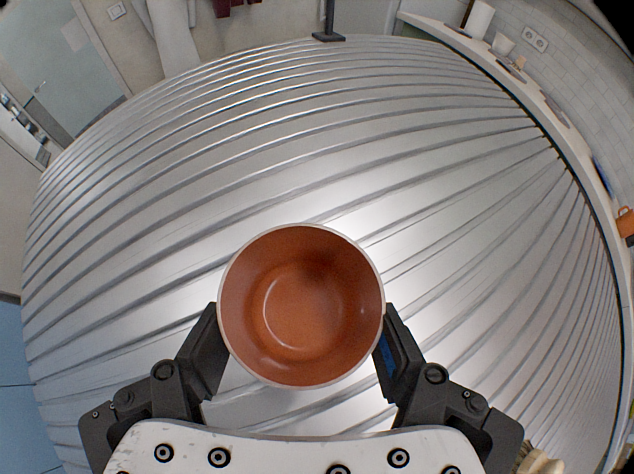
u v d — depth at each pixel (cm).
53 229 20.5
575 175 26.1
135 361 15.6
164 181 21.4
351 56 30.4
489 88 31.6
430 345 16.2
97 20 27.3
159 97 28.0
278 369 10.9
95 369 14.9
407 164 21.4
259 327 16.3
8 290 37.0
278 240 12.0
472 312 16.6
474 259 19.2
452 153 22.3
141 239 19.3
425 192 20.3
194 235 19.5
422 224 19.2
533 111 29.5
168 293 18.8
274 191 20.4
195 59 71.5
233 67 29.7
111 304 17.2
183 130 24.1
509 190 20.8
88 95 106.4
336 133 22.8
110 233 19.7
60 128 114.1
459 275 18.8
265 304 17.2
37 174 64.2
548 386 12.3
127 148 24.7
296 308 17.1
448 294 17.1
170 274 18.1
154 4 34.0
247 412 14.6
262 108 24.7
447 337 15.9
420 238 18.8
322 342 16.2
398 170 21.1
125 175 22.4
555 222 19.4
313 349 16.0
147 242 19.2
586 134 26.3
